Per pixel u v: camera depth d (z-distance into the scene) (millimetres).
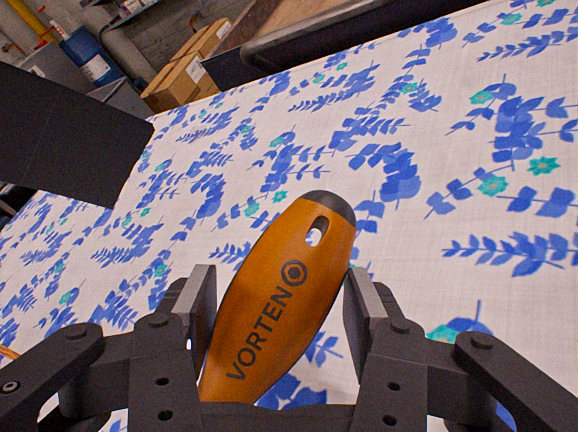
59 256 466
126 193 487
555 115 236
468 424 102
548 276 180
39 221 583
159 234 381
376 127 317
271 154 373
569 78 249
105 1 3739
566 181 205
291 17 991
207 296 135
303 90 425
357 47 427
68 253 459
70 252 458
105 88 2338
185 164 455
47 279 442
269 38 719
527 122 243
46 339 100
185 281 143
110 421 257
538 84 259
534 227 198
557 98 244
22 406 81
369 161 295
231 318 131
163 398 75
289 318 127
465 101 284
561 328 164
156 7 3686
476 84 290
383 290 140
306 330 131
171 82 2368
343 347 208
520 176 221
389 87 345
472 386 99
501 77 281
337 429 77
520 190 215
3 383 85
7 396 81
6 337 402
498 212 213
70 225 512
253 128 427
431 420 166
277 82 474
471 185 234
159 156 511
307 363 213
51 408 295
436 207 236
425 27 381
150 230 395
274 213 312
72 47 3962
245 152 401
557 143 223
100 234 448
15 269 509
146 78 4455
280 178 339
